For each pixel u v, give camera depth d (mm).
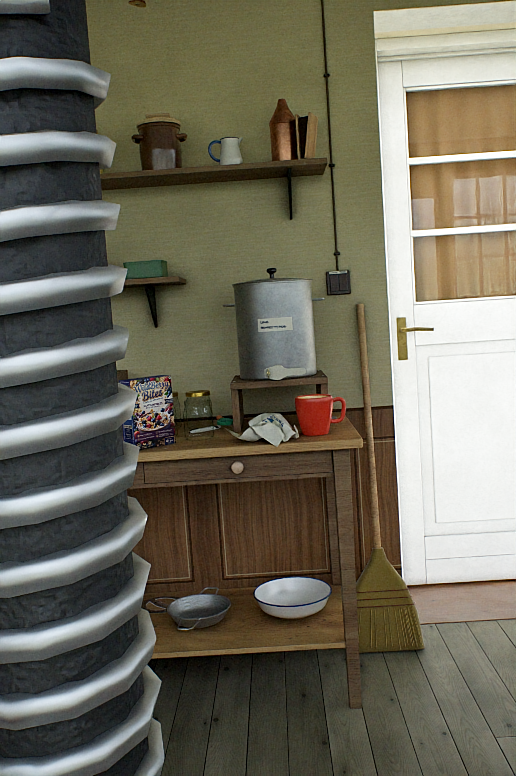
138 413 2095
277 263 2595
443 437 3012
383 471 2658
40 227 83
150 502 2680
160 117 2386
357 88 2536
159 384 2142
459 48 2810
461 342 2983
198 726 2132
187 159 2567
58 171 86
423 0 2507
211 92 2545
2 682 89
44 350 84
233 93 2544
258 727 2106
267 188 2572
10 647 86
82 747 89
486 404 2997
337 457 2095
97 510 90
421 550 3050
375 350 2618
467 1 2505
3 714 87
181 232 2590
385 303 2602
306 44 2525
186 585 2707
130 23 2527
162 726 2145
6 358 83
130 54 2537
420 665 2404
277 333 2295
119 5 2522
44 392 86
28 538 86
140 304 2615
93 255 90
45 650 86
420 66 2873
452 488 3031
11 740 90
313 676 2379
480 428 3007
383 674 2362
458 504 3037
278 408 2642
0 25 82
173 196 2579
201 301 2611
